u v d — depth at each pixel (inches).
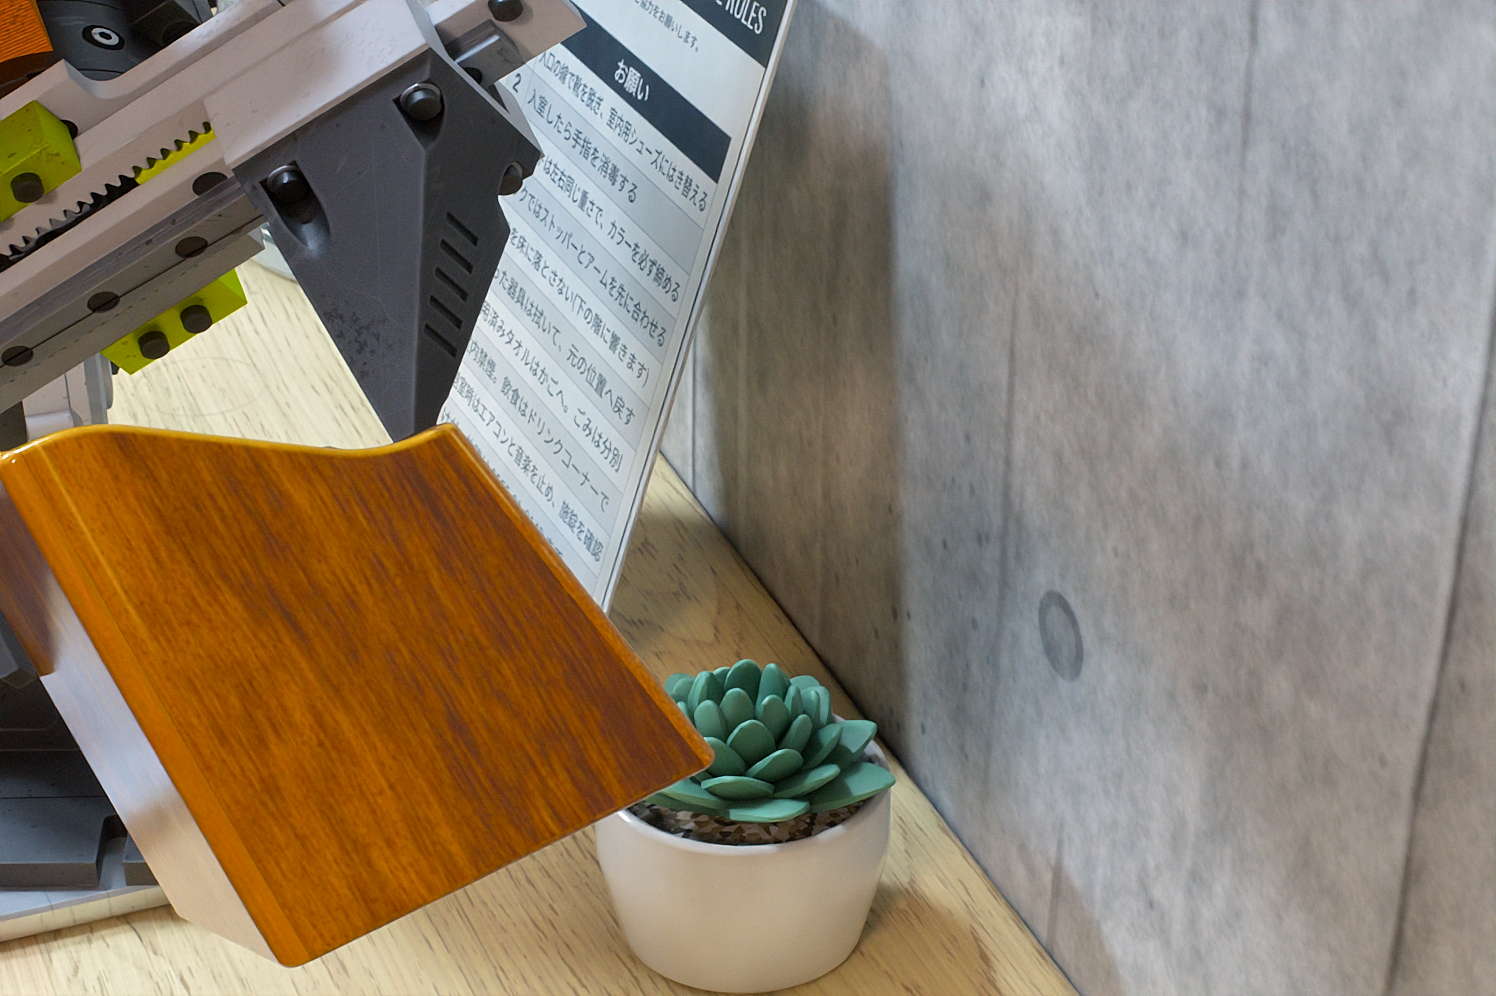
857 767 36.13
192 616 18.98
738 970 36.32
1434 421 26.99
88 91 23.04
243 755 19.04
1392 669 28.55
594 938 37.71
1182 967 34.16
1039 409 34.82
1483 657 26.99
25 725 39.43
